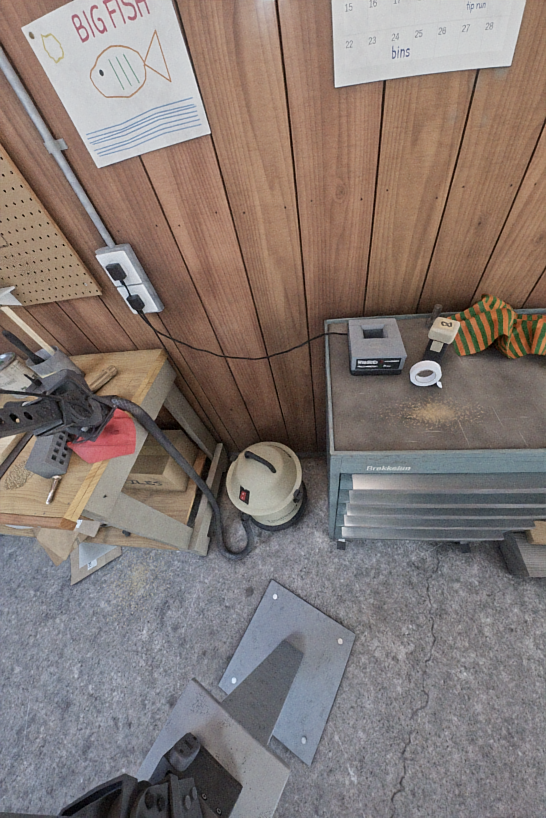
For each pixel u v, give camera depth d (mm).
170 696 939
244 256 636
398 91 393
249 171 498
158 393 873
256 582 1158
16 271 667
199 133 452
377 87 392
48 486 588
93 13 338
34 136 460
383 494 590
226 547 1272
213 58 378
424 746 773
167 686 959
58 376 482
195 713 323
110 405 608
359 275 654
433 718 813
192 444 1318
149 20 344
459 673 875
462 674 872
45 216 556
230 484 1096
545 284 626
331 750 800
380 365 555
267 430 1314
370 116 421
